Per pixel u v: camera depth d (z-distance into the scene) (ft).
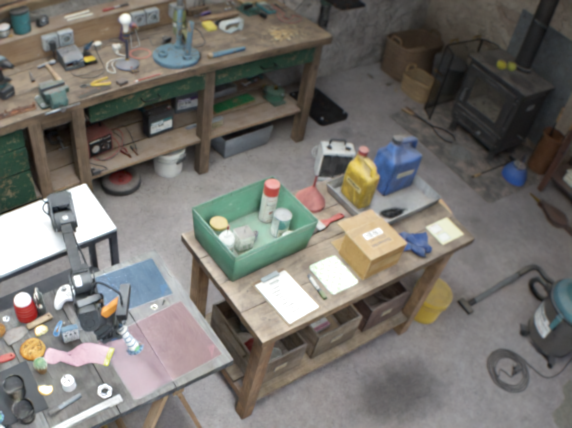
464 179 12.201
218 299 10.397
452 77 13.117
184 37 9.963
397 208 7.983
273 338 6.850
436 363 9.599
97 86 9.282
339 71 14.579
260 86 12.489
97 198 11.845
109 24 9.927
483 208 11.705
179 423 9.124
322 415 9.136
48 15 9.776
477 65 11.421
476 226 11.395
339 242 7.599
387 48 14.037
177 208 11.642
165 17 10.326
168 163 11.756
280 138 12.878
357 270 7.288
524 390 9.249
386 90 14.136
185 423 9.121
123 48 9.990
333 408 9.196
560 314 8.616
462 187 12.064
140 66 9.611
